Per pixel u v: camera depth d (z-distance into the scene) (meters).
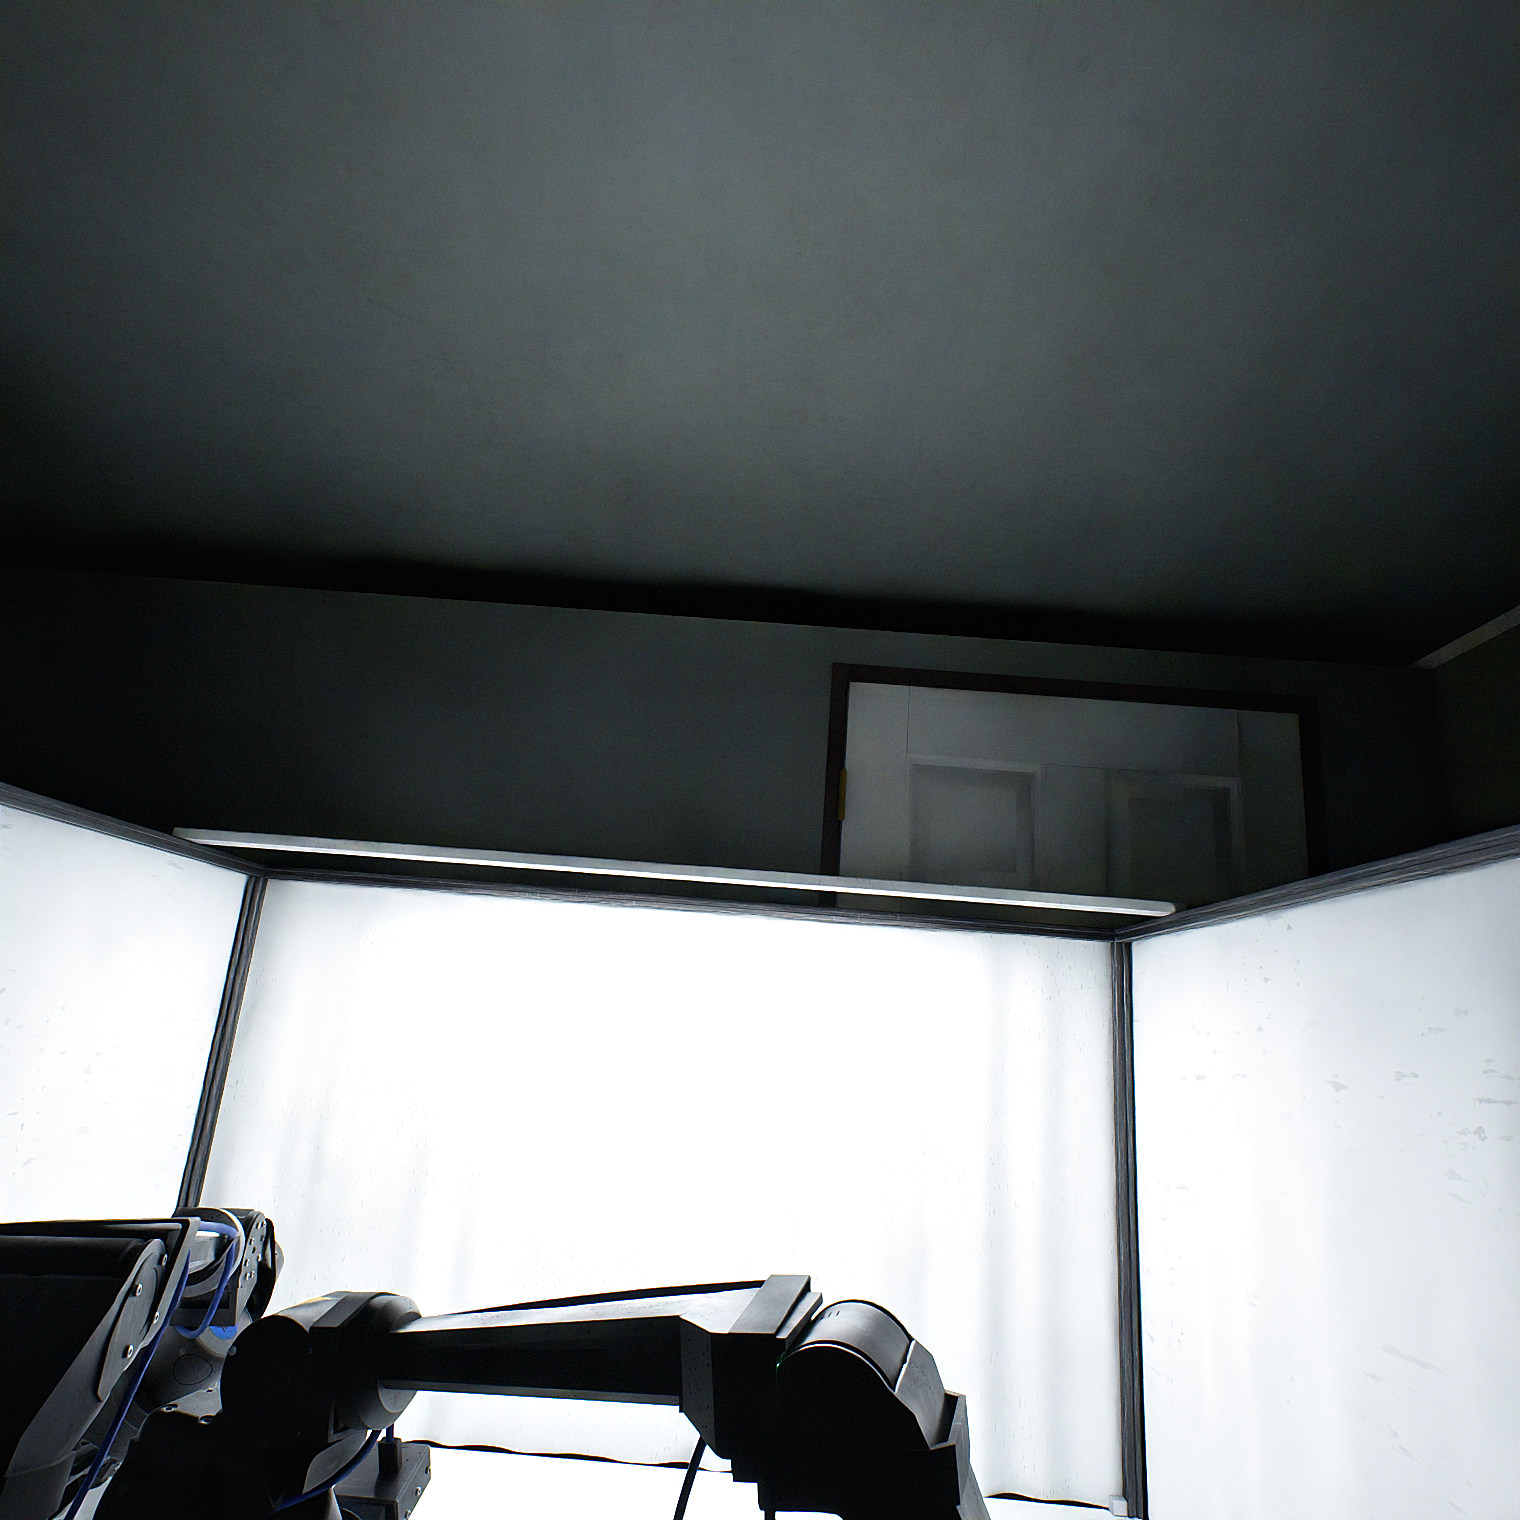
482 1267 1.422
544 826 1.708
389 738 1.748
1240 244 1.018
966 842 1.709
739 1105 1.470
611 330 1.215
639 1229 1.431
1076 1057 1.493
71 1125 1.202
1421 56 0.821
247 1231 0.720
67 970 1.173
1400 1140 0.867
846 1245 1.427
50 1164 1.175
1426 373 1.184
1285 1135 1.056
